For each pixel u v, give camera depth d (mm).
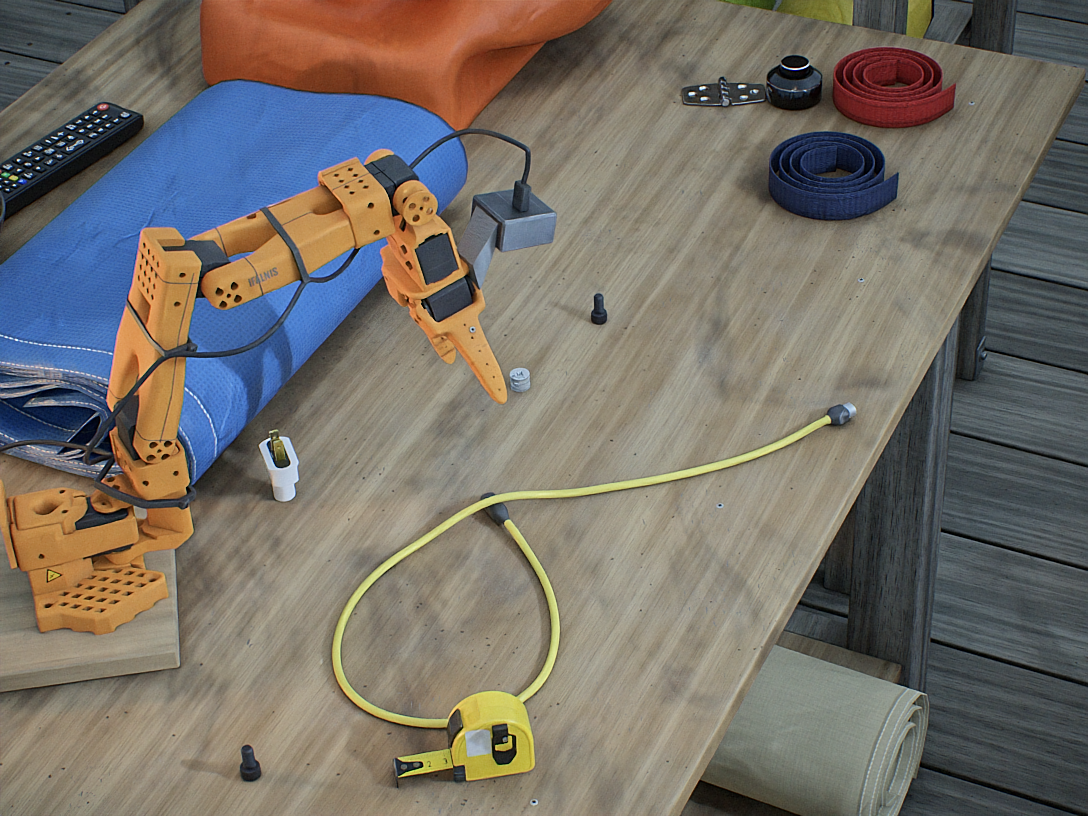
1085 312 3022
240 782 1353
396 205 1396
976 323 2850
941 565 2629
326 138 1766
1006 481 2746
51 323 1595
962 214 1818
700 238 1806
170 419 1387
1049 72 1997
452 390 1658
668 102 1981
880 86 1989
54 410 1637
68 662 1418
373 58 1913
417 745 1372
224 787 1350
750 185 1866
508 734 1317
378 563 1507
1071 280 3082
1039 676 2477
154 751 1377
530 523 1534
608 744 1366
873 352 1674
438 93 1907
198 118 1825
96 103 2023
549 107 1983
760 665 1433
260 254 1366
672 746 1362
